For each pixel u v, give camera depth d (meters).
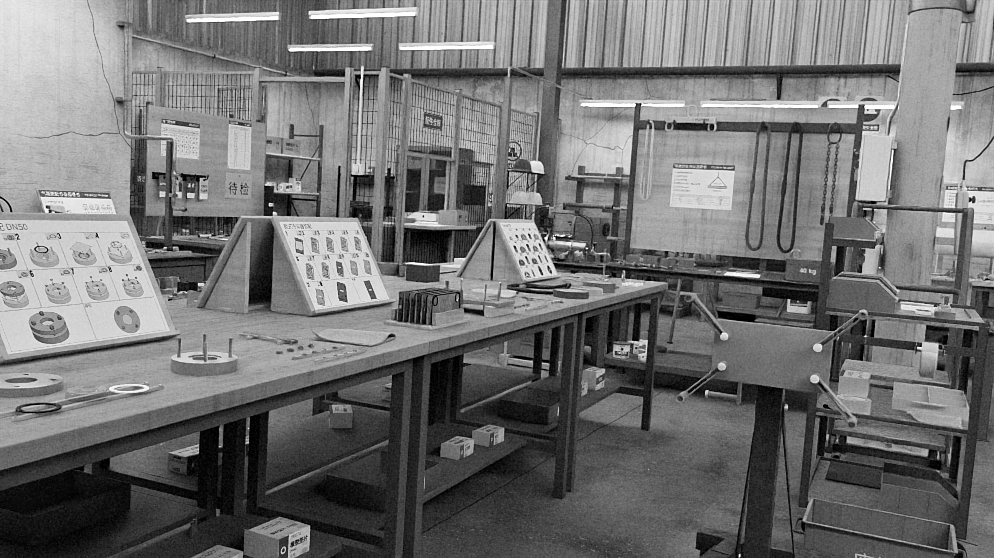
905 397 3.456
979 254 7.125
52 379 1.608
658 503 3.592
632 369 6.509
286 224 2.744
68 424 1.383
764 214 5.840
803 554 2.762
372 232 7.376
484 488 3.640
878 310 3.140
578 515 3.395
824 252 3.178
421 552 2.955
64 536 2.386
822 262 3.183
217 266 2.664
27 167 4.399
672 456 4.285
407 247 7.767
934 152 4.597
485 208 9.309
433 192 11.609
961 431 3.035
